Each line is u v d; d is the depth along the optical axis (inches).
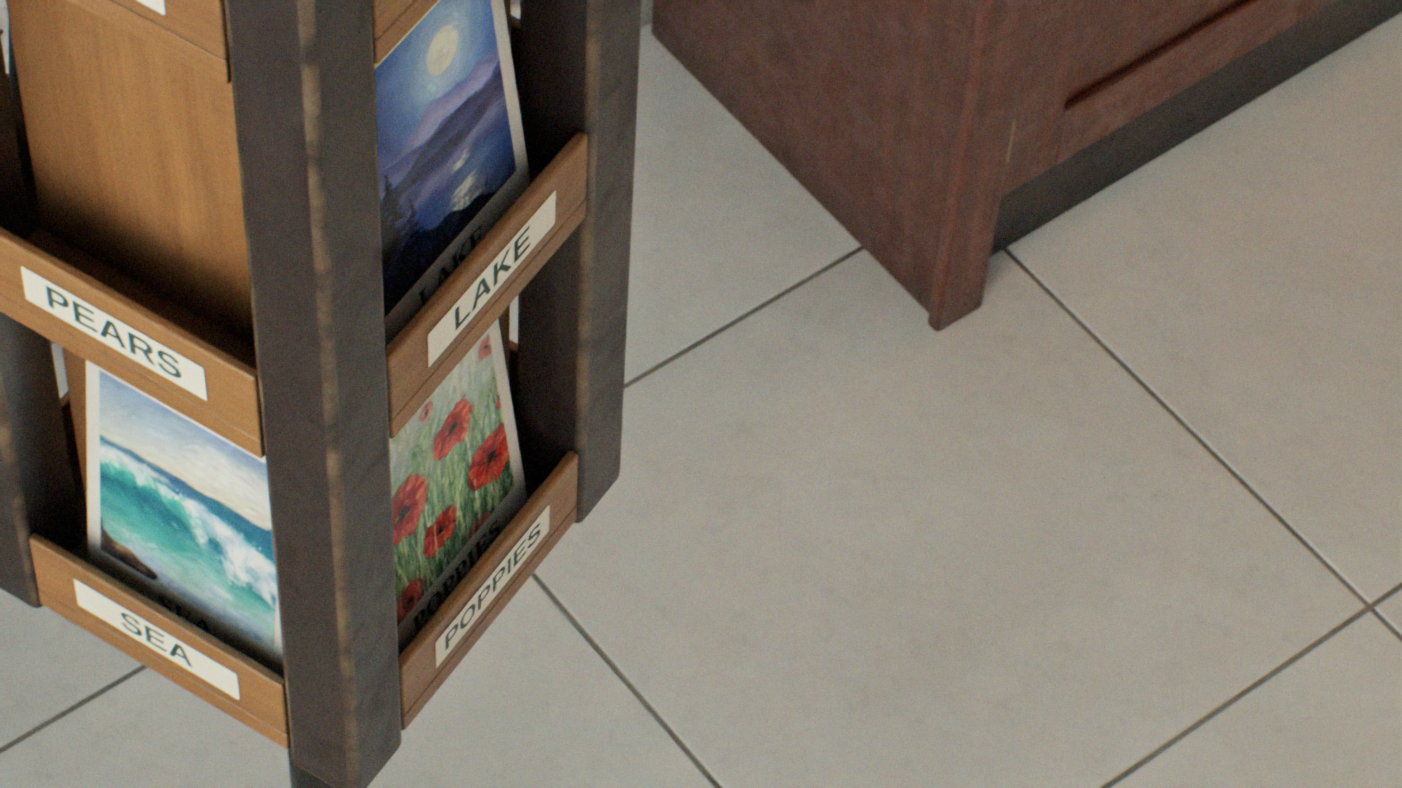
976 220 97.54
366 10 45.54
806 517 96.92
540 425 61.23
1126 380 100.16
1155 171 104.76
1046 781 92.35
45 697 92.53
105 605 59.67
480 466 59.67
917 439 98.63
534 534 61.01
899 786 92.07
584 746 92.37
